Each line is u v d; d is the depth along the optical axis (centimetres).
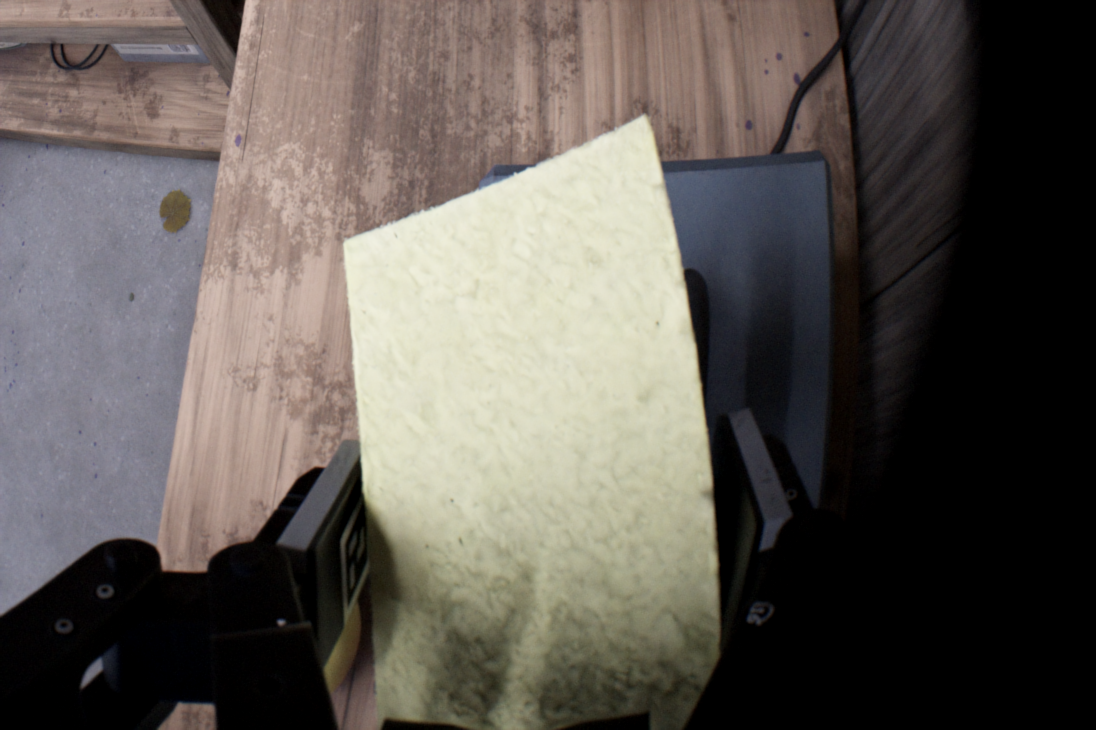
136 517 115.2
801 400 17.4
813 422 16.7
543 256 10.8
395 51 50.2
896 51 31.1
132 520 115.1
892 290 28.4
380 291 12.0
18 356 138.1
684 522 7.7
